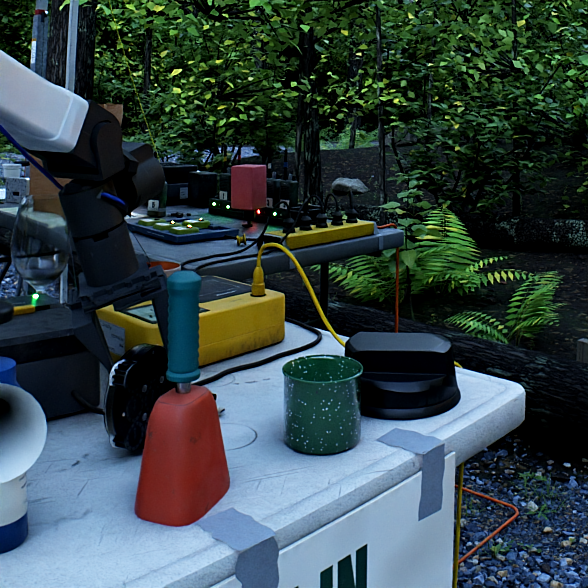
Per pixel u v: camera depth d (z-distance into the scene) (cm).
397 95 519.2
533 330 328.7
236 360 100.9
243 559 54.7
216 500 62.1
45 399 76.7
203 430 62.2
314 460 71.4
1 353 73.8
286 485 66.0
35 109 65.6
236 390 89.8
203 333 97.6
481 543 169.5
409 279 373.1
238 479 66.8
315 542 60.8
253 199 212.6
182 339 62.9
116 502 61.1
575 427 214.2
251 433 77.3
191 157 596.3
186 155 628.4
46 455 68.9
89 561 51.6
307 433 72.7
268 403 86.0
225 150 244.9
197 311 64.1
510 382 93.8
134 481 65.2
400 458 72.2
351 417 74.3
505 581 155.7
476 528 178.9
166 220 210.2
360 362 86.4
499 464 215.7
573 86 551.1
